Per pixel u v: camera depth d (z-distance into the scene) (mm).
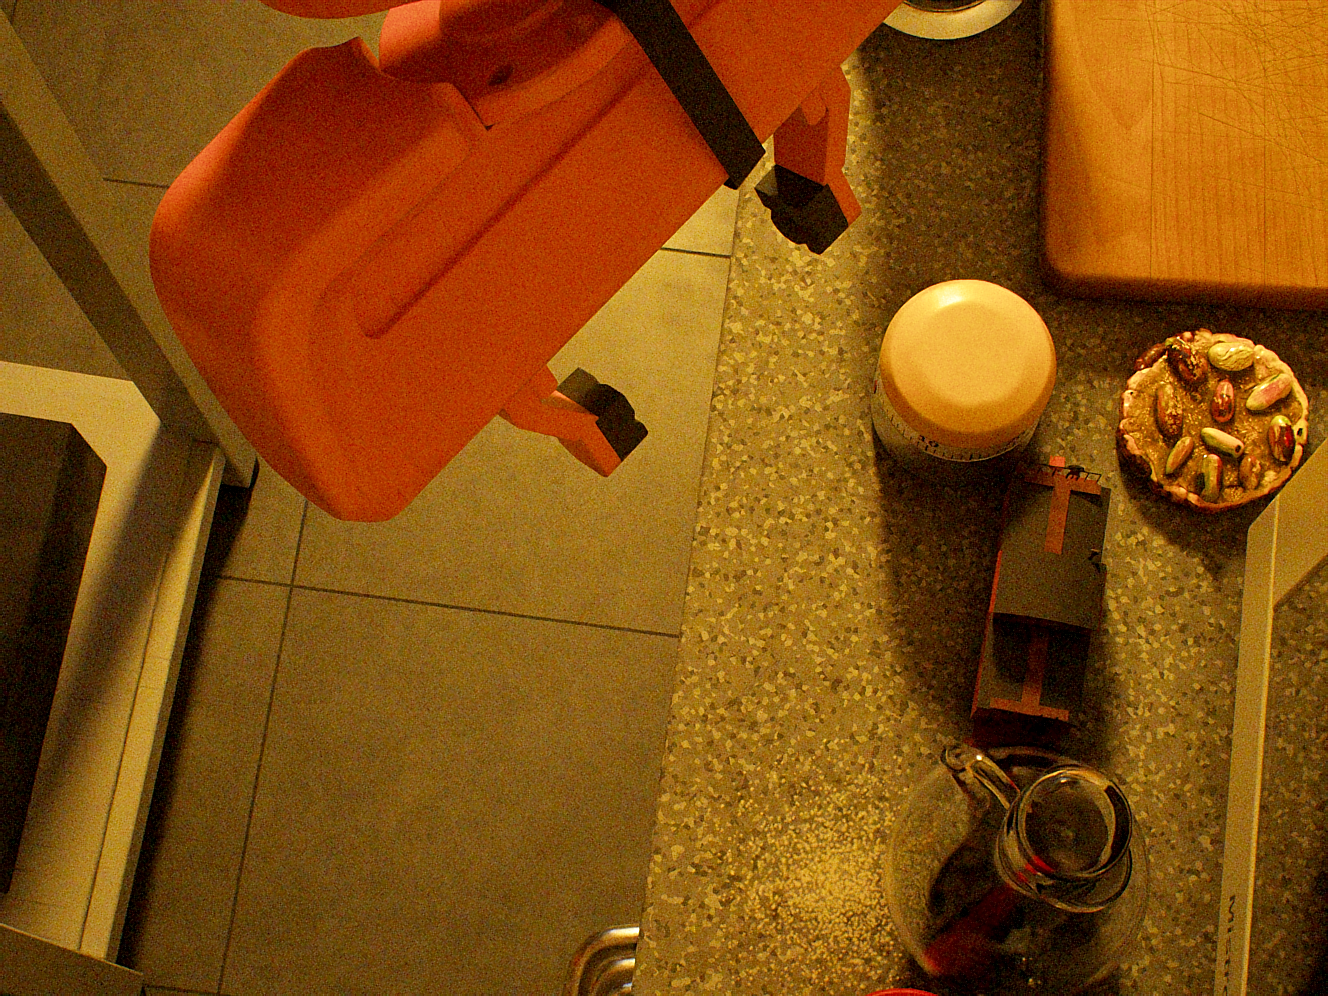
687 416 1853
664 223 530
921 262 915
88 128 1918
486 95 483
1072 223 895
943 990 844
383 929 1752
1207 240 893
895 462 895
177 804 1777
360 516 510
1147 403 887
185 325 495
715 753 867
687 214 534
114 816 1636
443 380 508
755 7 521
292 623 1812
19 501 1577
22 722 1581
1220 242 893
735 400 901
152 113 1921
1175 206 897
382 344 495
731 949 848
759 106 533
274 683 1800
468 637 1808
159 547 1673
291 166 481
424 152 469
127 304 1431
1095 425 898
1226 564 884
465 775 1781
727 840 858
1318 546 754
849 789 863
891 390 845
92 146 1914
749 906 852
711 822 860
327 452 492
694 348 1867
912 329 844
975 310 844
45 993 1475
